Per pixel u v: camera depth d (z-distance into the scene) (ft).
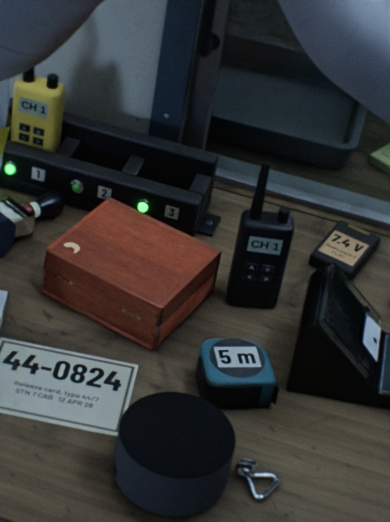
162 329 4.435
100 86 5.204
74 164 4.971
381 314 4.797
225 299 4.742
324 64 2.717
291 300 4.790
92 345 4.451
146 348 4.477
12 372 4.287
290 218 4.552
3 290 4.613
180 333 4.562
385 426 4.333
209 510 3.941
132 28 5.008
